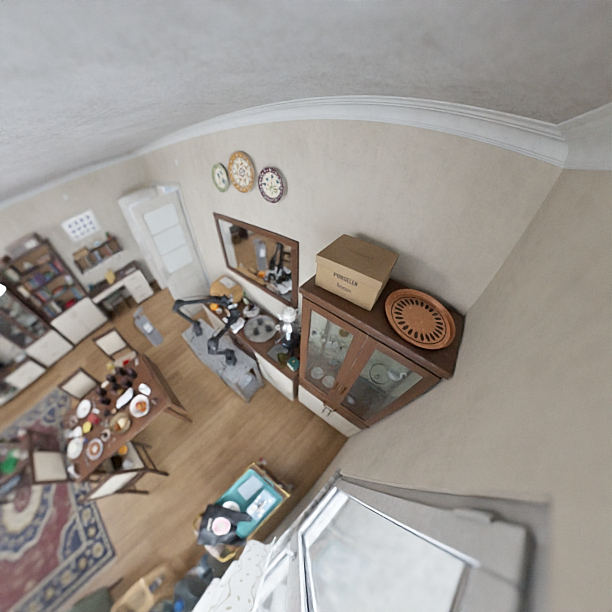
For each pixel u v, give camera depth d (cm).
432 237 76.3
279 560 77.1
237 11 11.6
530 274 37.4
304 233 128.7
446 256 76.2
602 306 14.6
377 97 47.7
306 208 114.9
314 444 203.7
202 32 14.3
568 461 11.2
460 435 36.8
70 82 15.2
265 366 211.7
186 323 329.3
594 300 16.1
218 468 181.0
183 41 15.4
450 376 62.5
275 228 144.2
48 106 18.4
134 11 8.6
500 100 23.7
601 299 15.0
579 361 15.8
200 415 223.8
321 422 221.9
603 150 16.0
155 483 158.7
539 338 26.5
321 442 205.1
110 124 45.5
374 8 10.7
